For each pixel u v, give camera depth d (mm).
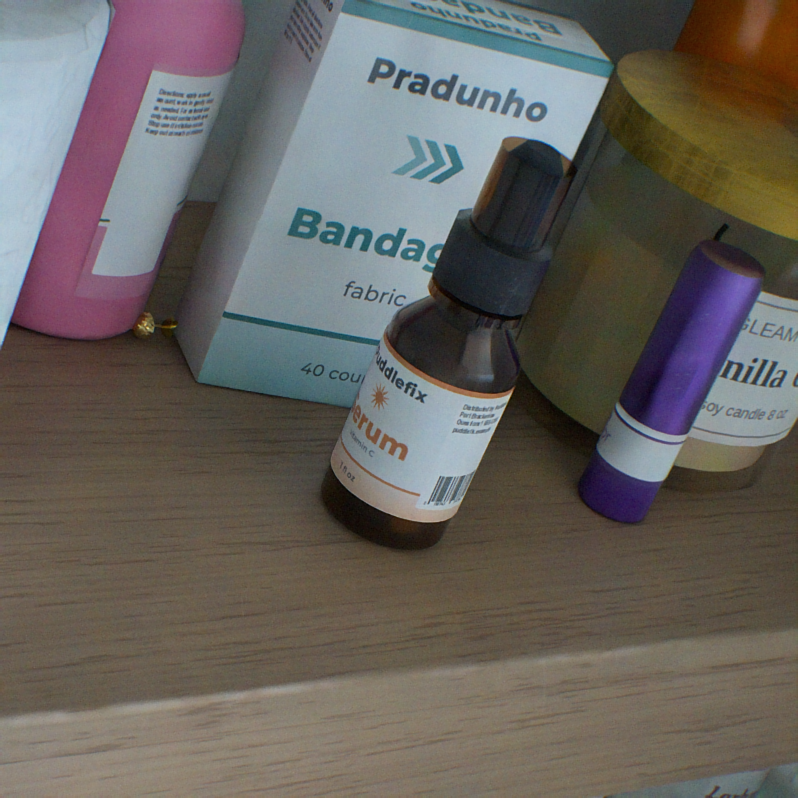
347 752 522
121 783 483
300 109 560
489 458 619
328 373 605
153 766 486
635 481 608
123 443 557
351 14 548
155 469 553
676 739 599
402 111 567
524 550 584
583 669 555
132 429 565
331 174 571
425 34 557
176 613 505
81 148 561
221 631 505
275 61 577
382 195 578
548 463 629
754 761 629
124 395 577
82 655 479
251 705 492
